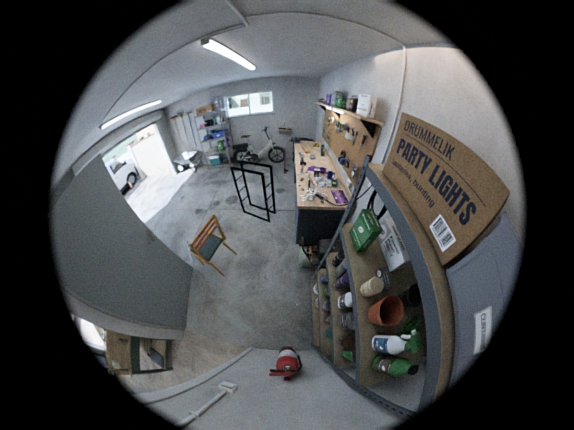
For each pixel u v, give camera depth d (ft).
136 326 1.380
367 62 1.944
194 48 1.045
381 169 1.424
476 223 0.267
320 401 0.571
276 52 2.613
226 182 10.877
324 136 8.330
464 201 0.372
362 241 1.904
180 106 8.166
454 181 0.446
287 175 11.392
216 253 6.530
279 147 11.641
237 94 8.665
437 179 0.613
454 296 0.324
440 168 0.561
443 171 0.536
